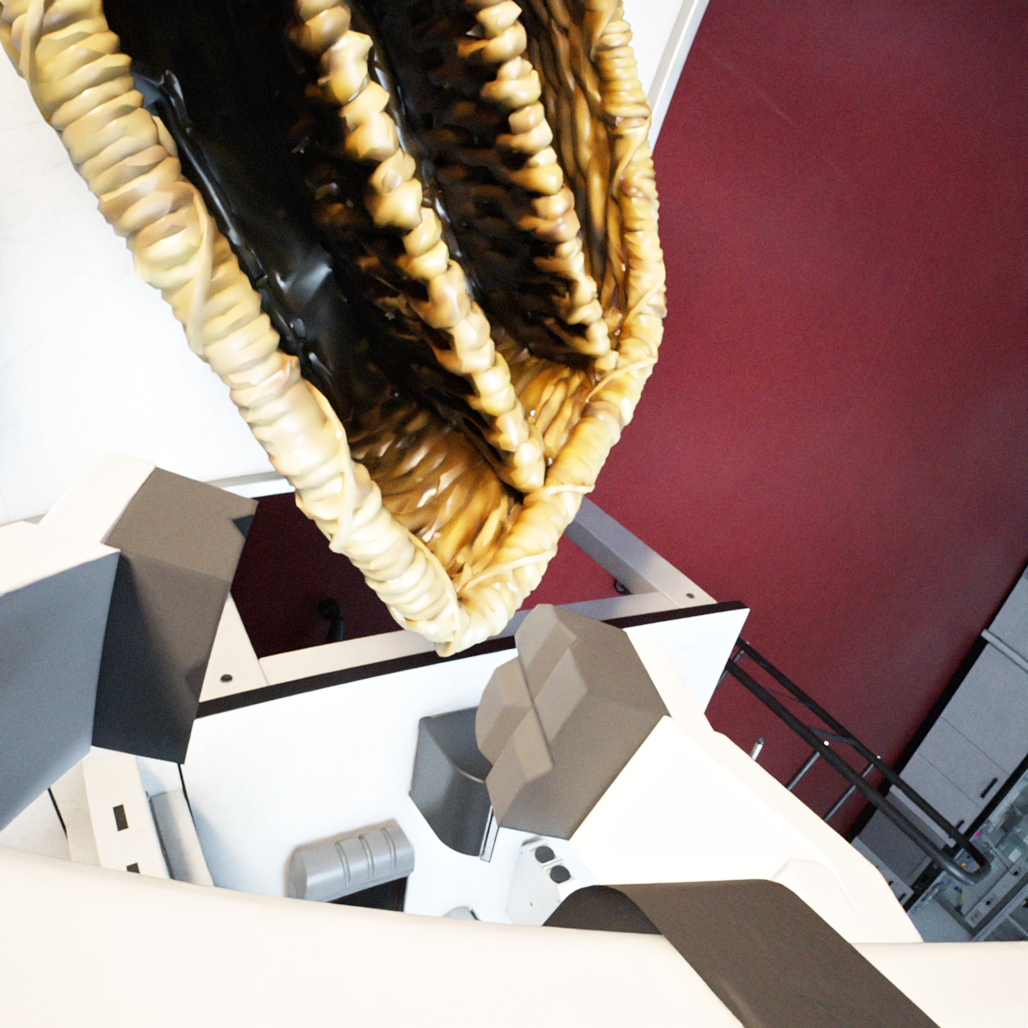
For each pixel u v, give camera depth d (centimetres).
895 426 234.5
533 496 29.8
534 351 36.7
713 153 115.3
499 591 27.6
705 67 97.2
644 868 6.6
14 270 18.0
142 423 29.6
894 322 192.3
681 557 209.7
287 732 47.1
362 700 50.5
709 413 174.1
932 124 137.3
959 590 397.8
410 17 18.1
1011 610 470.5
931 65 120.3
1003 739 494.4
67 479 28.0
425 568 22.8
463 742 56.0
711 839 6.2
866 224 154.9
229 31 13.3
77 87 5.7
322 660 49.8
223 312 12.3
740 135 114.7
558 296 30.4
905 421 236.3
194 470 34.0
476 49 17.3
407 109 25.4
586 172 30.2
